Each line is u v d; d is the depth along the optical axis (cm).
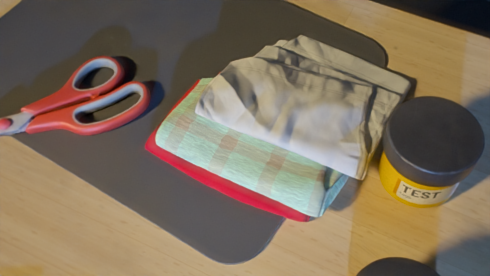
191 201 46.3
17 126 49.5
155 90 52.4
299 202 43.6
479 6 176.5
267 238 44.6
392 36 55.8
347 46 54.8
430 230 45.1
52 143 49.5
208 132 47.0
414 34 55.9
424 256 44.0
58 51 55.0
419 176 41.4
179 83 52.8
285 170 44.8
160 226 45.2
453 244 44.5
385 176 45.6
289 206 44.4
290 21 56.7
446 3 177.4
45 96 52.2
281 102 47.6
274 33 55.9
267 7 57.7
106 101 50.6
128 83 51.3
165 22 56.8
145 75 53.3
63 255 44.4
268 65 50.8
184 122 47.4
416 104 43.7
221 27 56.4
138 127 50.2
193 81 52.9
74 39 55.8
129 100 51.8
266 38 55.5
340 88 49.7
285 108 47.2
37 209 46.5
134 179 47.5
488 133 49.8
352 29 56.4
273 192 44.1
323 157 44.8
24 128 49.7
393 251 44.2
